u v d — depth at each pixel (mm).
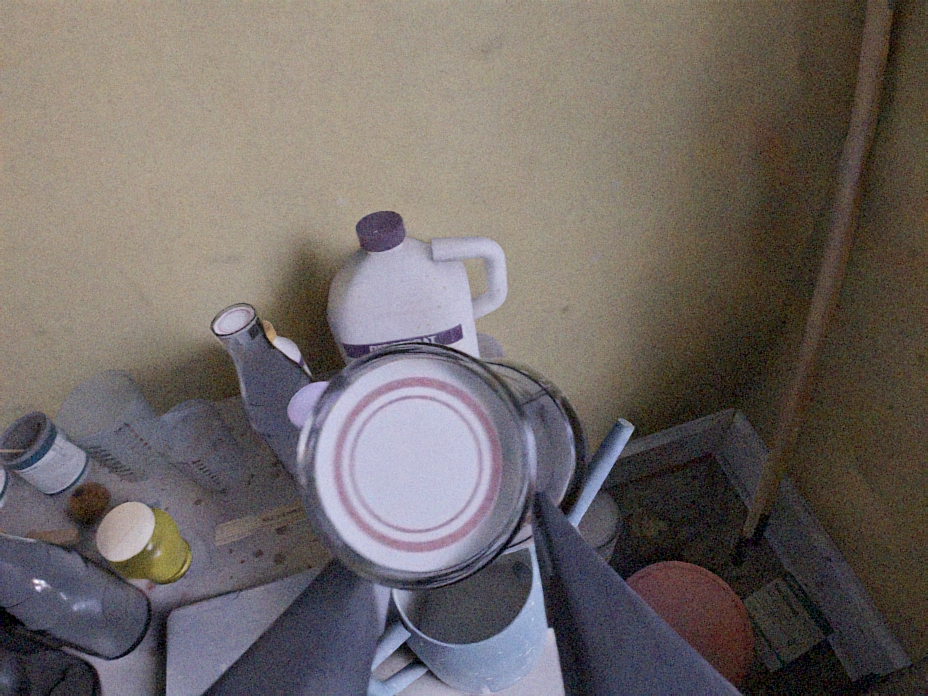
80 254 565
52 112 451
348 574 108
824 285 725
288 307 708
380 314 527
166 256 602
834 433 951
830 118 711
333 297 550
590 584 102
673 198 749
